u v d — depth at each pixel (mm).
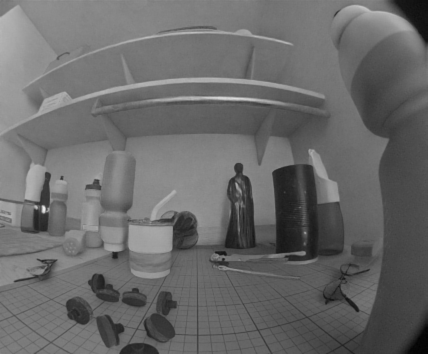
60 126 530
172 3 534
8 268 114
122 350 58
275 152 633
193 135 674
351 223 285
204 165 641
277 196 304
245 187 491
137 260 216
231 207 494
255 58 547
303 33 330
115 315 106
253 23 629
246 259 254
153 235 224
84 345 57
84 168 682
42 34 481
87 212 394
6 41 254
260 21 602
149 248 218
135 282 193
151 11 579
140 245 219
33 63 542
